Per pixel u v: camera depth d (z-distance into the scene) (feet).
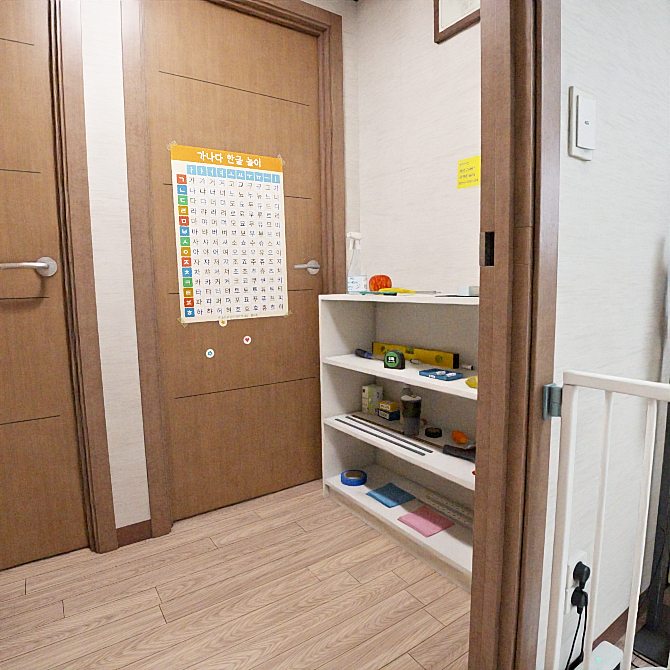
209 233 5.592
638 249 3.110
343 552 4.974
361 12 6.246
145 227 4.950
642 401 3.372
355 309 6.283
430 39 5.247
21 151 4.414
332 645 3.647
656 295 3.361
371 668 3.407
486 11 2.418
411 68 5.545
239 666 3.441
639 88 2.951
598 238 2.758
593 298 2.780
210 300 5.671
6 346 4.488
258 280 6.023
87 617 3.963
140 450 5.151
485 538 2.725
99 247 4.735
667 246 3.417
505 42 2.293
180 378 5.546
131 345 5.005
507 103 2.319
